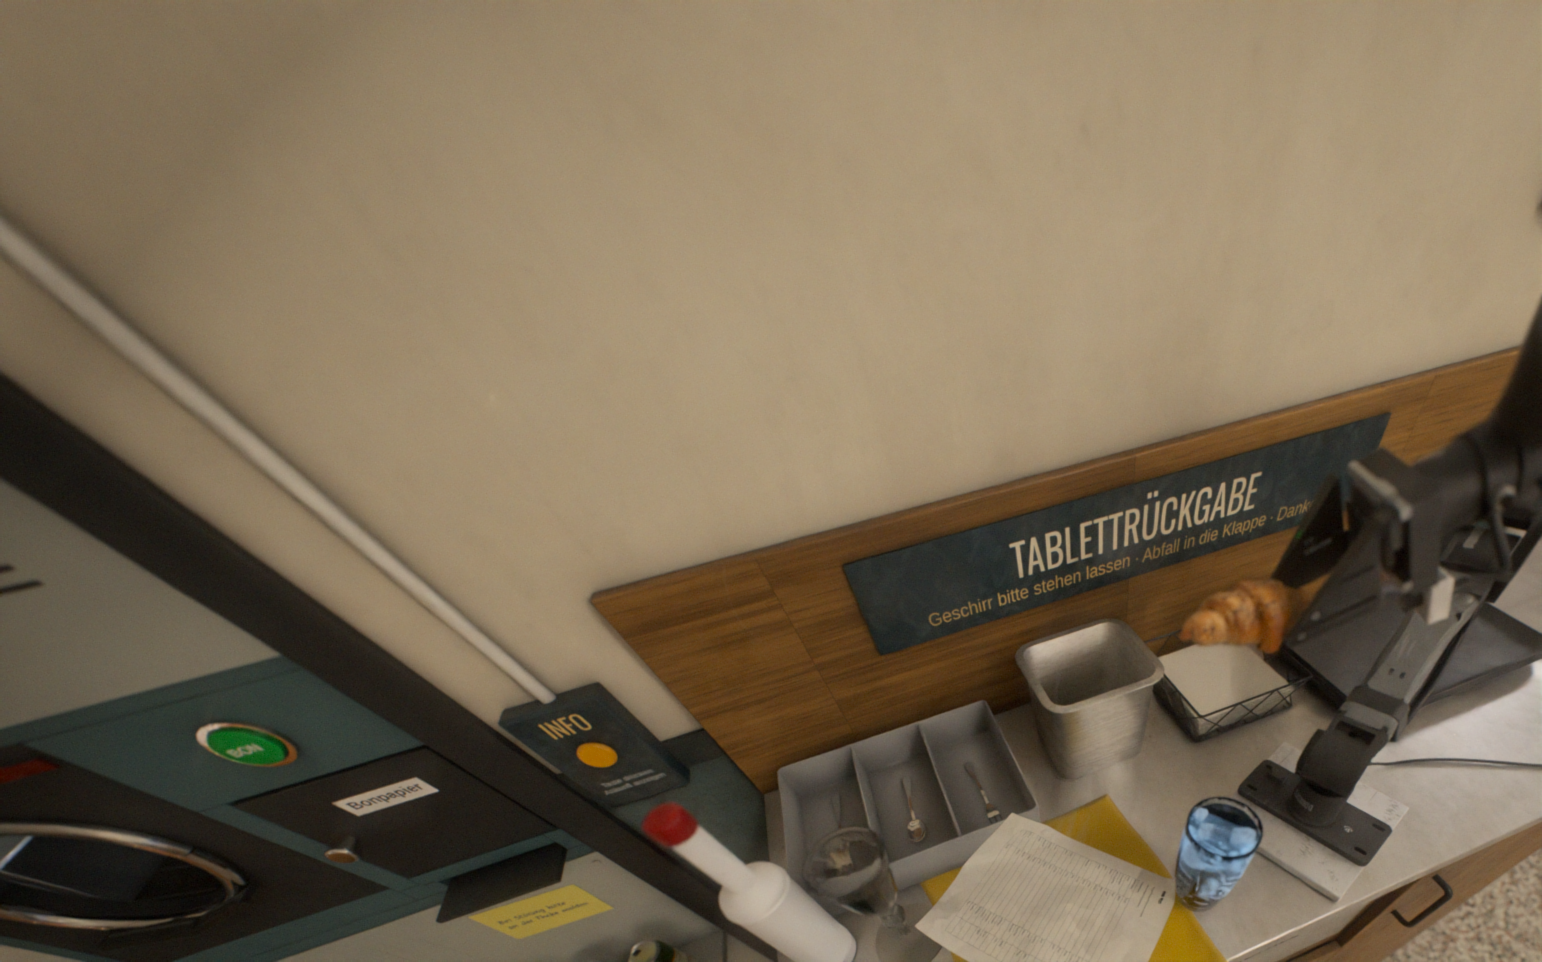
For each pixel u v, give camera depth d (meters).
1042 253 0.459
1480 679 0.750
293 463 0.388
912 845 0.692
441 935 0.763
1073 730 0.651
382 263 0.341
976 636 0.708
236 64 0.280
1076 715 0.630
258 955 0.678
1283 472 0.692
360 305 0.349
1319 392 0.655
